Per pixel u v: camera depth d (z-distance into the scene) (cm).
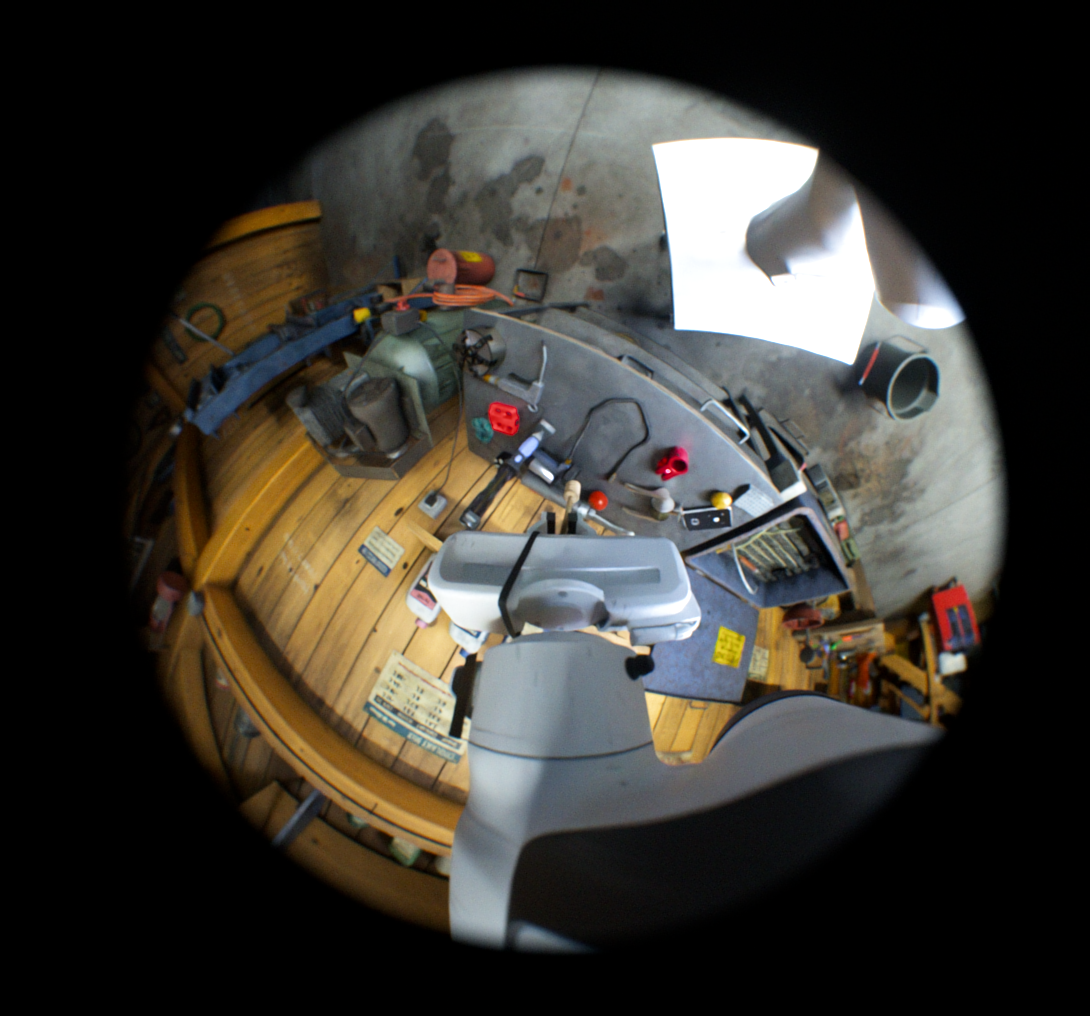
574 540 16.6
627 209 33.7
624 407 42.3
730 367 74.0
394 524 63.1
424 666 46.4
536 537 16.7
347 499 59.3
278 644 25.8
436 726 37.6
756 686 69.4
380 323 105.9
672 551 15.5
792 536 55.9
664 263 50.0
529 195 34.3
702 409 39.7
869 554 73.5
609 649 7.5
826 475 74.8
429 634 51.7
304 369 75.2
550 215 43.1
